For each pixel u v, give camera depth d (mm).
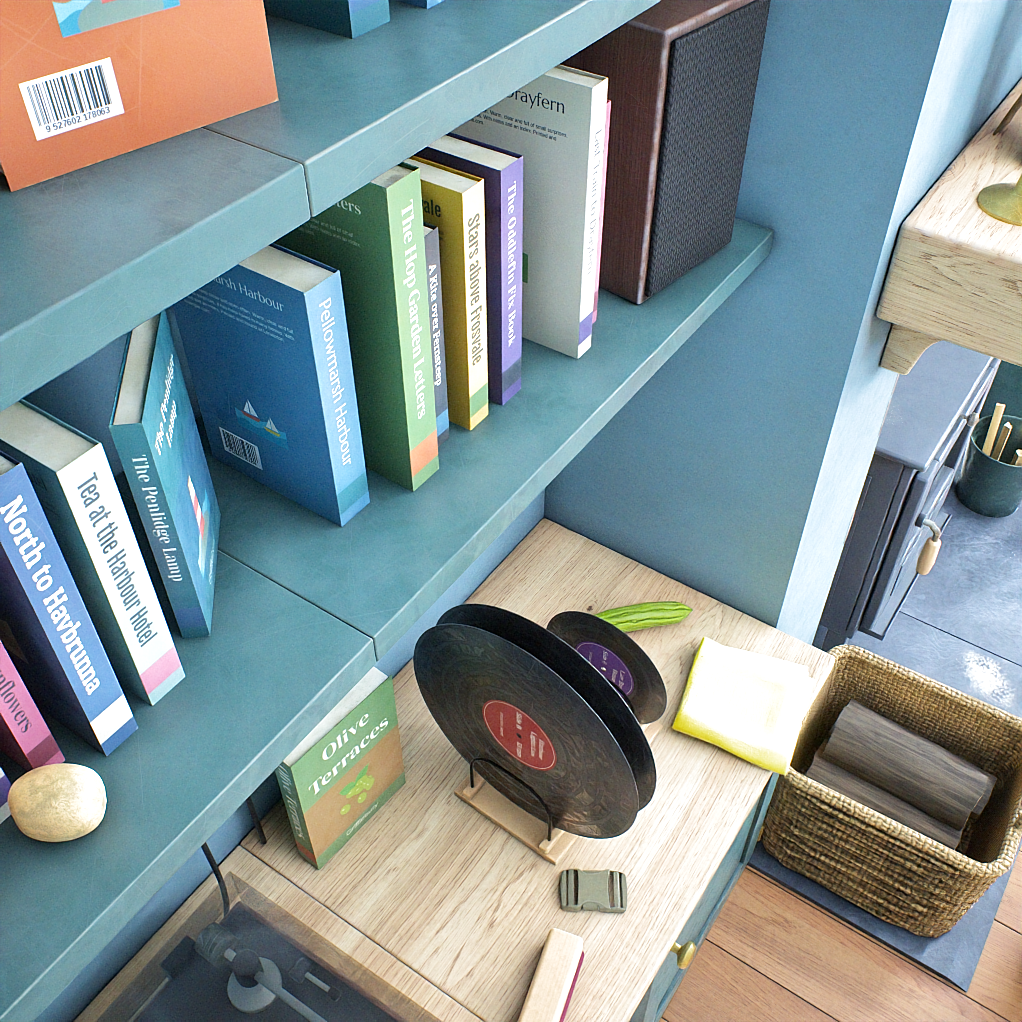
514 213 779
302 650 706
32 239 427
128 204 447
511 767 1194
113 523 580
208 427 817
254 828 1236
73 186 458
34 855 603
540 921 1159
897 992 1712
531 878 1194
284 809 1253
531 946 1140
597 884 1177
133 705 675
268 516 795
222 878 1145
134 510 799
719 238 1034
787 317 1148
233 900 1174
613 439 1417
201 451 744
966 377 1872
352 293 715
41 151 453
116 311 419
